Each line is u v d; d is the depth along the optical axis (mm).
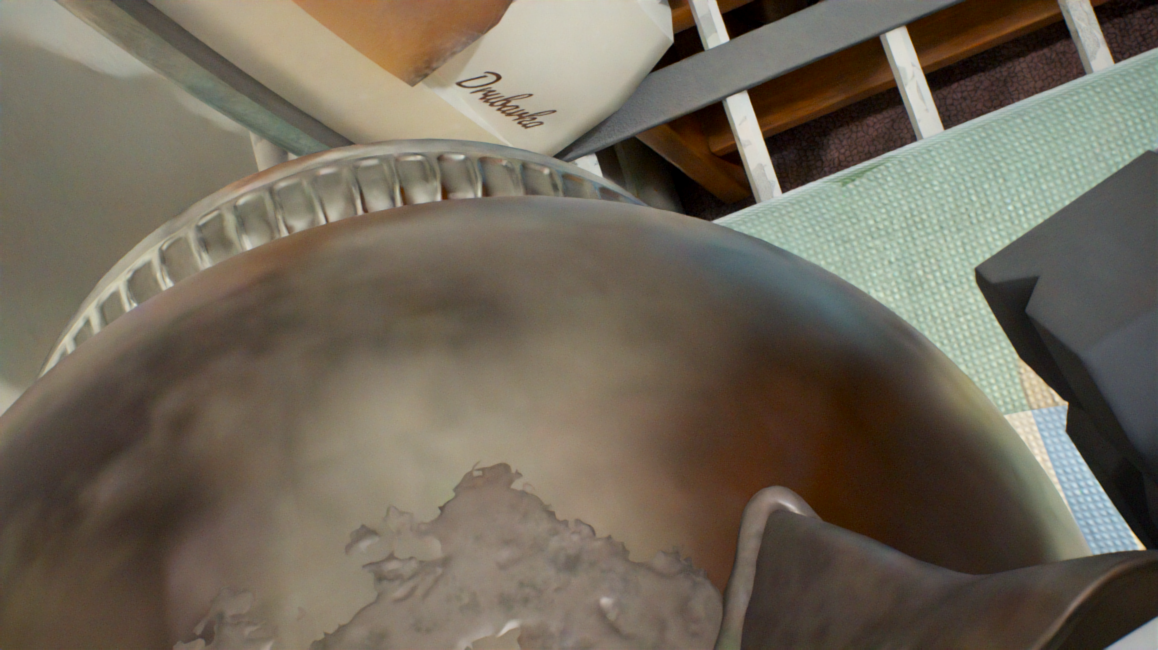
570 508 86
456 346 93
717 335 96
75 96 601
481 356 92
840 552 79
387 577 84
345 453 88
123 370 98
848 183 393
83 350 104
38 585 90
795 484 90
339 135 376
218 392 93
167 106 660
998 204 380
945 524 94
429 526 85
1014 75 1287
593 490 87
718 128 1243
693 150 1197
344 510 86
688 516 87
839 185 393
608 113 415
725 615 83
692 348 95
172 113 662
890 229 387
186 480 90
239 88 338
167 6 318
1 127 552
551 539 85
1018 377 374
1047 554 100
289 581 85
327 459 88
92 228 581
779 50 418
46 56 592
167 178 640
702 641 82
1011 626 61
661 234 104
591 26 386
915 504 94
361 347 93
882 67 1212
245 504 88
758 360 96
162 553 88
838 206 392
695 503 87
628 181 1278
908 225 385
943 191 384
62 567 90
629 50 401
